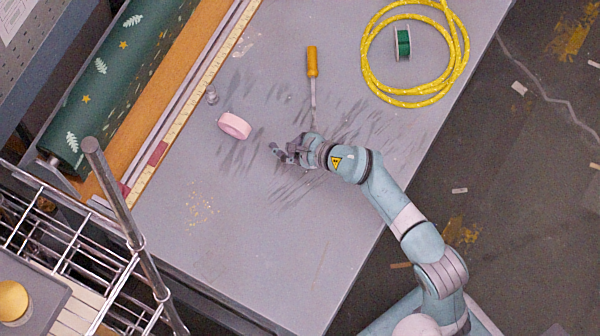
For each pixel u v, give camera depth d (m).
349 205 3.013
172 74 3.098
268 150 3.053
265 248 2.985
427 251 2.698
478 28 3.138
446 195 3.958
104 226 3.004
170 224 3.004
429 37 3.132
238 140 3.061
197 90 3.086
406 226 2.711
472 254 3.903
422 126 3.067
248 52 3.126
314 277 2.964
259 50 3.127
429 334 2.440
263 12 3.156
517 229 3.924
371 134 3.062
